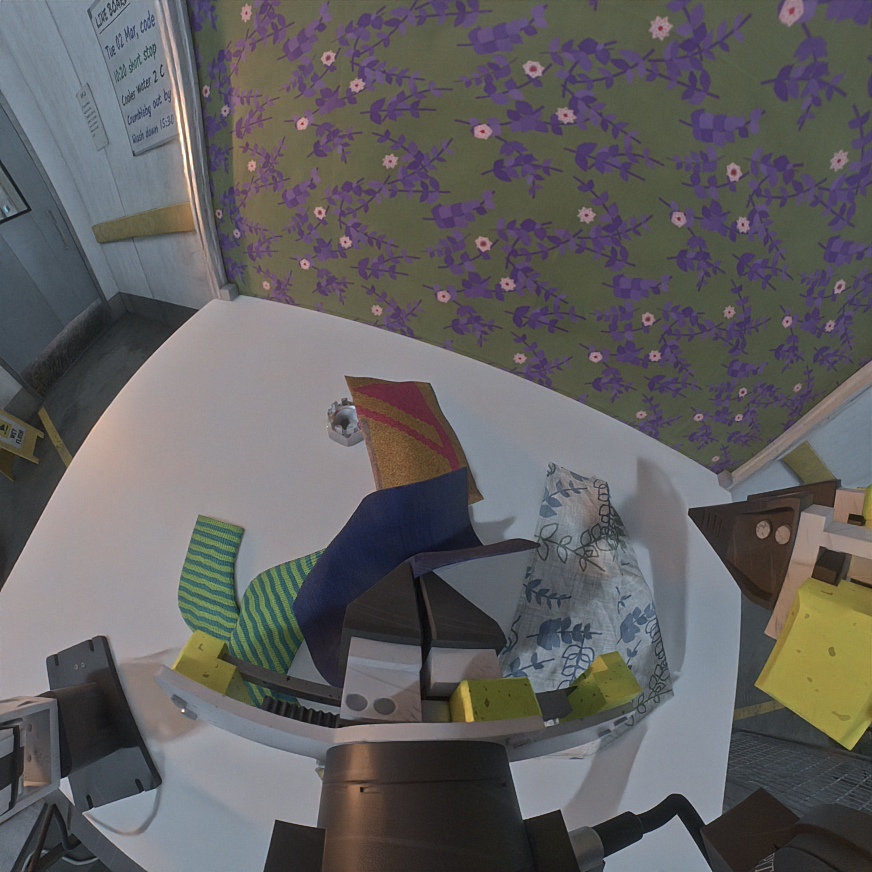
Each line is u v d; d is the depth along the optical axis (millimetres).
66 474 217
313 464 319
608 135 146
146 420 302
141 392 324
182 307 1327
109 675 115
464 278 351
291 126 205
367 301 426
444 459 302
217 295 454
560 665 231
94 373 1199
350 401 347
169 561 222
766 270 149
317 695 66
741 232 142
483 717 53
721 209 139
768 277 153
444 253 330
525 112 158
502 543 159
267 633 205
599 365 379
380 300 418
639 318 298
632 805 107
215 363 375
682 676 211
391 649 77
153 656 157
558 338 373
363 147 231
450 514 282
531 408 417
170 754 99
